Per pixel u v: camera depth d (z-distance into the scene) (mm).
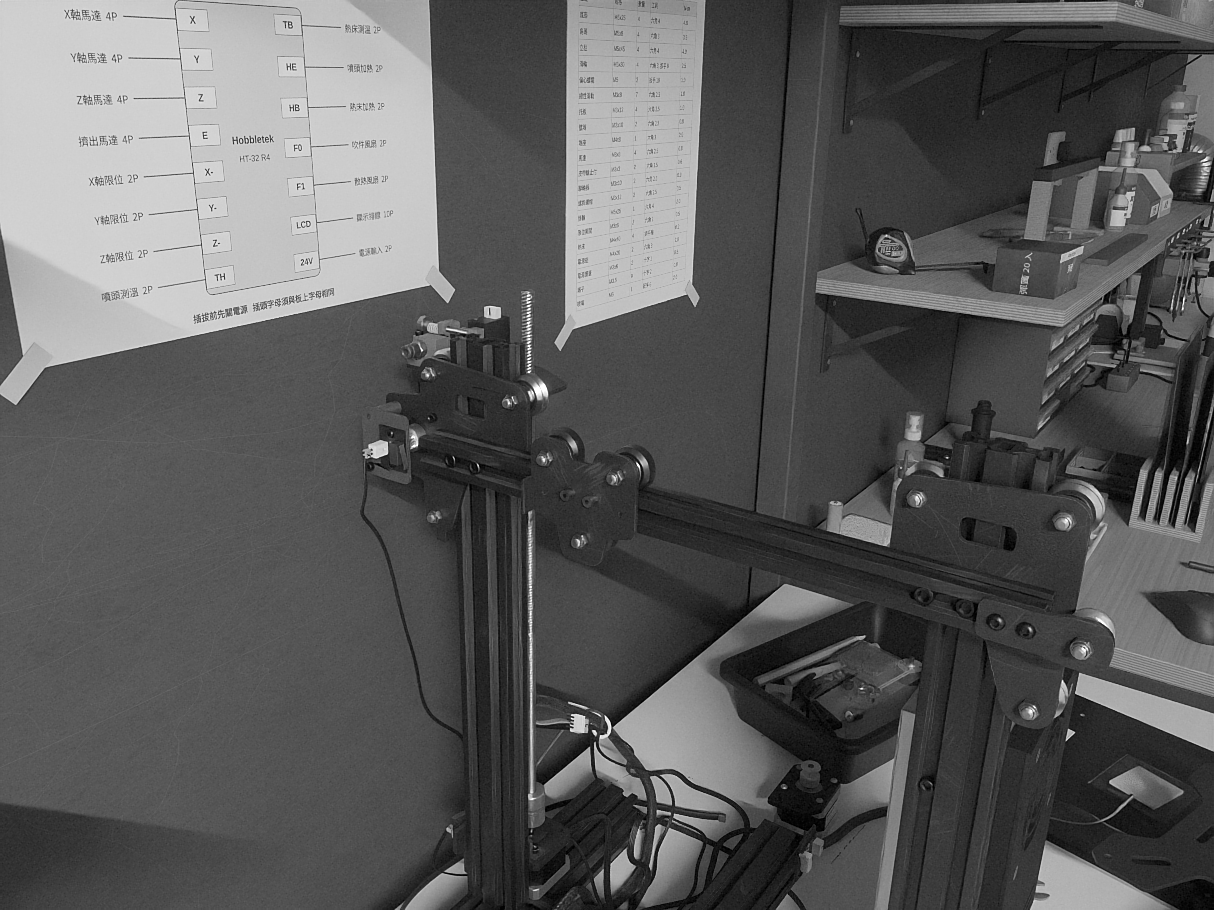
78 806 605
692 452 1135
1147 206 1753
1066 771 953
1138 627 1211
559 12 803
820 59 1091
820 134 1122
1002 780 507
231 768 694
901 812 521
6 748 561
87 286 543
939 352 1802
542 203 835
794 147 1133
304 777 752
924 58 1451
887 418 1649
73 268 535
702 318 1090
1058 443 1811
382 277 710
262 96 604
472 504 635
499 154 782
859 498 1562
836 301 1377
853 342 1352
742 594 1327
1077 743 994
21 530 543
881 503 1545
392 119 688
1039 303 1146
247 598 675
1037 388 1804
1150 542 1433
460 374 603
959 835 513
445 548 827
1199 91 3334
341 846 800
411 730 840
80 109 521
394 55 678
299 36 616
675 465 1109
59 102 512
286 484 681
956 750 494
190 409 610
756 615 1222
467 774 708
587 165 871
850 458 1548
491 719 678
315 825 772
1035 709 457
